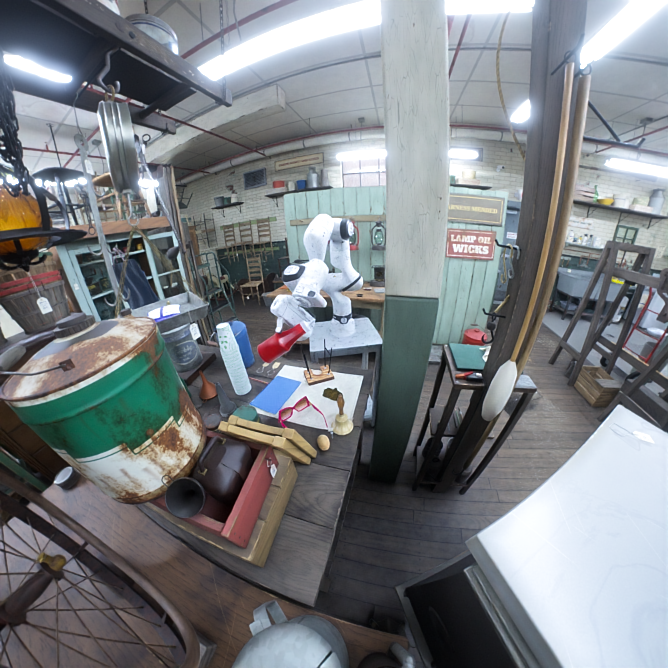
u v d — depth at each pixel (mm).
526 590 130
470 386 699
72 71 290
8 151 177
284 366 1104
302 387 954
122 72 363
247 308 4270
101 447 233
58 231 341
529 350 537
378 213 2161
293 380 989
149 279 1986
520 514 204
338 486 545
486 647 143
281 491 462
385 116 440
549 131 315
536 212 412
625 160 1524
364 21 676
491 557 169
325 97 2153
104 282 1504
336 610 601
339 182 3779
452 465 923
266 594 311
